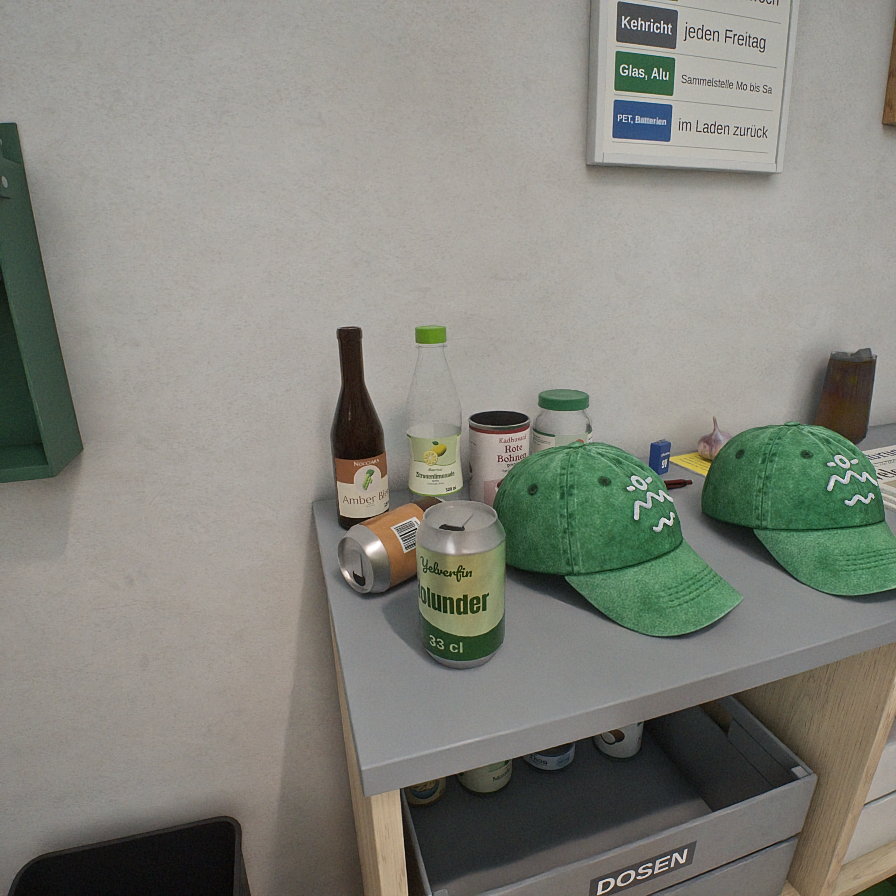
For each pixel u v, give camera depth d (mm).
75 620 686
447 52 616
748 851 580
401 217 657
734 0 671
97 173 557
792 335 876
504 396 764
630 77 665
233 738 802
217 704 778
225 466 684
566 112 674
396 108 619
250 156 593
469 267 697
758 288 830
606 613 469
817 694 595
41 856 726
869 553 489
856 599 486
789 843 603
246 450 686
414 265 678
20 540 640
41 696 702
